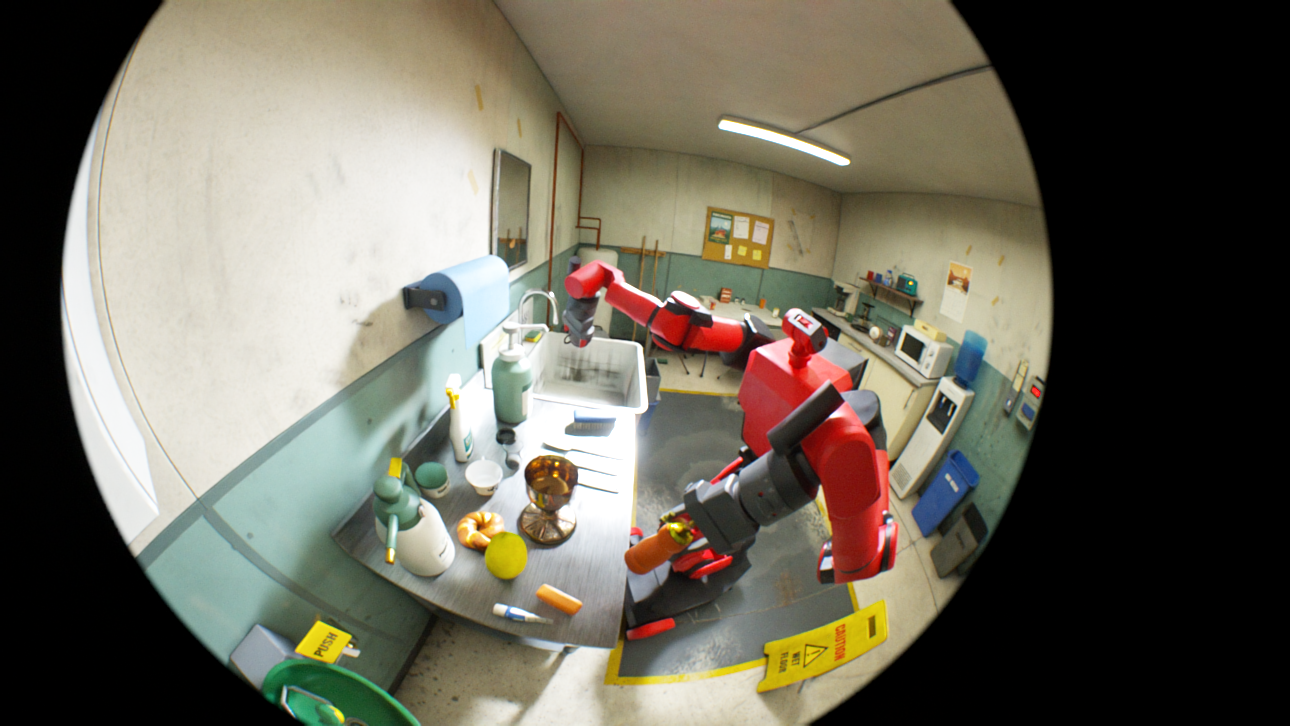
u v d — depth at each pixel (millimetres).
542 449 806
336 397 426
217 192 169
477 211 927
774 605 542
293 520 261
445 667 393
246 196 219
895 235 1454
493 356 1160
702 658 405
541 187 1611
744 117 1429
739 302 3083
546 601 330
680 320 626
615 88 1435
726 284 3068
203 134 115
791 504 182
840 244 2453
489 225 1033
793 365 494
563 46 996
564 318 908
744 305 2961
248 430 229
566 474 552
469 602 331
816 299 2794
